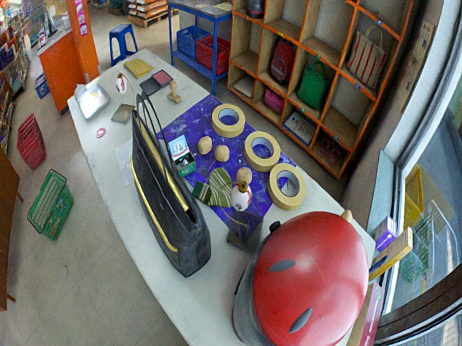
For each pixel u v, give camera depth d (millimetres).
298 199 575
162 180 360
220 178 621
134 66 952
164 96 829
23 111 2152
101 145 663
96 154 639
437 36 410
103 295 1122
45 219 1280
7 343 554
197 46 2293
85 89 817
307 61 1823
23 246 1113
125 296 1153
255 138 690
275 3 1563
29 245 1141
